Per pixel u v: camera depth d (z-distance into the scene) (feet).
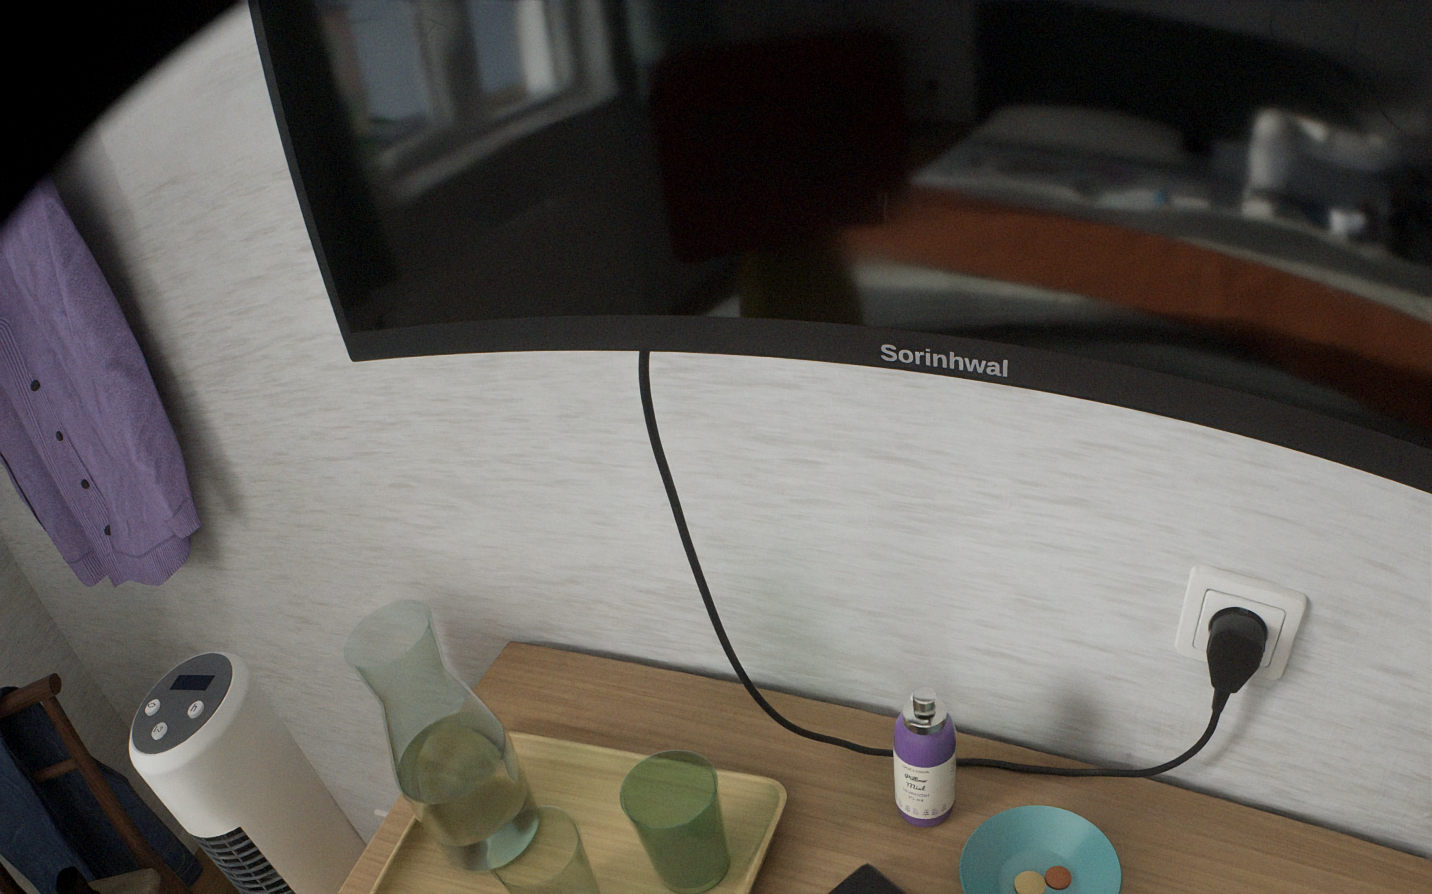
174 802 2.406
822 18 0.845
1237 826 2.481
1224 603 2.039
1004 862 2.430
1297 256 0.950
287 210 1.732
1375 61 0.668
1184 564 2.033
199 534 3.074
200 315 2.089
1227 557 1.972
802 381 1.950
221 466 2.693
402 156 1.119
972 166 0.998
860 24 0.844
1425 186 0.785
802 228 1.147
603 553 2.603
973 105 0.917
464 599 2.964
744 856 2.472
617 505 2.431
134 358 2.109
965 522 2.151
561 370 2.082
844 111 0.968
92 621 4.023
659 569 2.595
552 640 3.009
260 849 2.679
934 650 2.533
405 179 1.161
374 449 2.468
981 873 2.386
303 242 1.826
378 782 4.334
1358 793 2.394
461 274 1.329
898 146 0.998
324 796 2.916
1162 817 2.504
